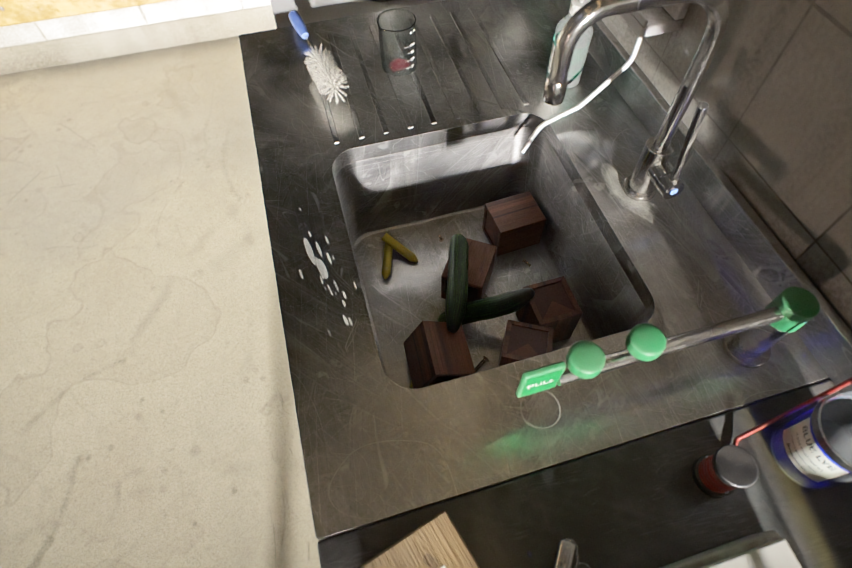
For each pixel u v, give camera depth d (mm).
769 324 614
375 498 590
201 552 1362
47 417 1555
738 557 498
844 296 639
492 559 557
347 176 935
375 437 627
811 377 668
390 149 919
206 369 1638
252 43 1051
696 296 733
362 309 722
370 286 1025
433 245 1078
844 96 579
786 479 601
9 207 1993
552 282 911
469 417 640
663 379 667
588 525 575
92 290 1794
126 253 1878
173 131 2219
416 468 608
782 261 694
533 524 576
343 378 668
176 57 2493
